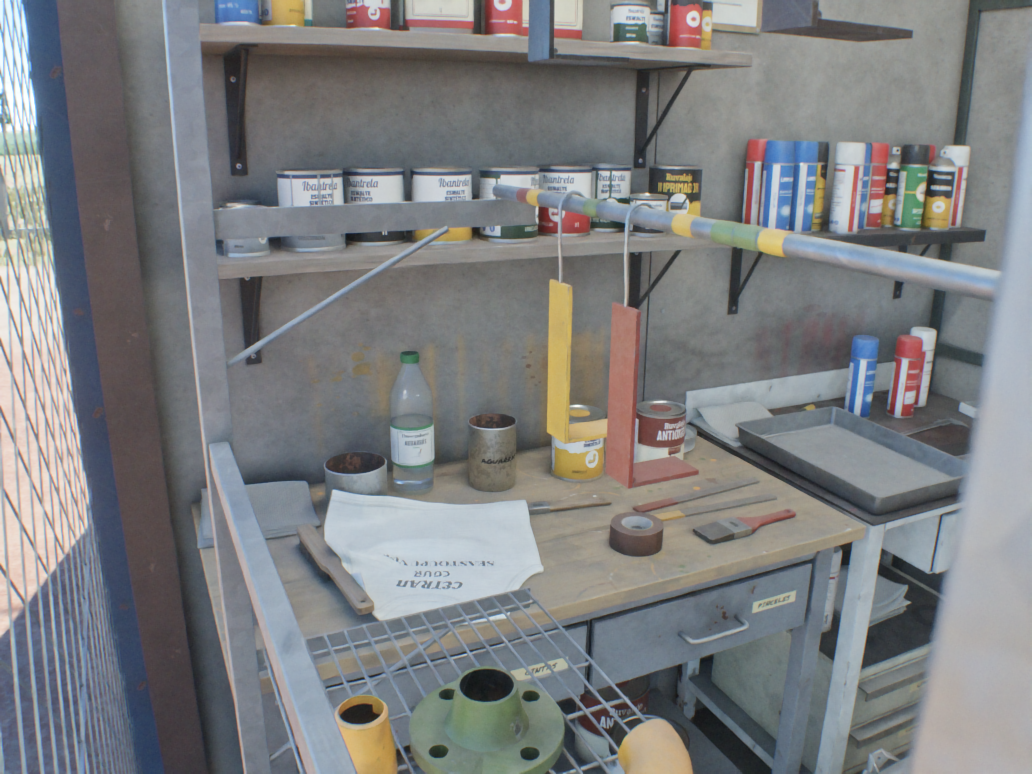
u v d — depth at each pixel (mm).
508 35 1370
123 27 1322
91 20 1217
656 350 1950
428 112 1575
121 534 1628
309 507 1550
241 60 1273
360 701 781
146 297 1453
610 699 1844
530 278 1762
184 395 1527
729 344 2038
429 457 1624
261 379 1580
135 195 1401
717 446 1994
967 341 2236
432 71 1557
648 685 1900
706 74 1806
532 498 1626
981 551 58
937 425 2031
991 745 59
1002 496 56
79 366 1513
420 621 1060
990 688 59
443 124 1594
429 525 1498
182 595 1628
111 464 1585
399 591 1283
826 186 2035
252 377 1572
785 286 2065
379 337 1657
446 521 1514
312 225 870
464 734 794
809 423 1990
